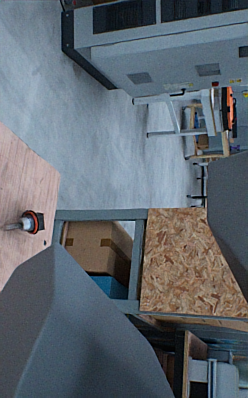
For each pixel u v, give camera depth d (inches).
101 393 3.04
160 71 102.04
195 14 85.11
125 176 143.48
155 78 107.47
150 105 183.45
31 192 21.23
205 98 145.42
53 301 2.84
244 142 380.66
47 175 22.97
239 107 362.32
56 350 2.69
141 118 167.16
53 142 90.48
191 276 70.86
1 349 2.68
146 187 173.00
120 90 139.84
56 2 93.38
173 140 239.44
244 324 71.44
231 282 68.36
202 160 393.74
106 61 94.56
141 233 78.10
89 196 110.42
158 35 87.80
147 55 91.26
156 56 91.94
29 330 2.68
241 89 339.39
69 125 98.86
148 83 111.30
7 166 19.16
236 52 90.31
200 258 71.74
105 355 3.26
